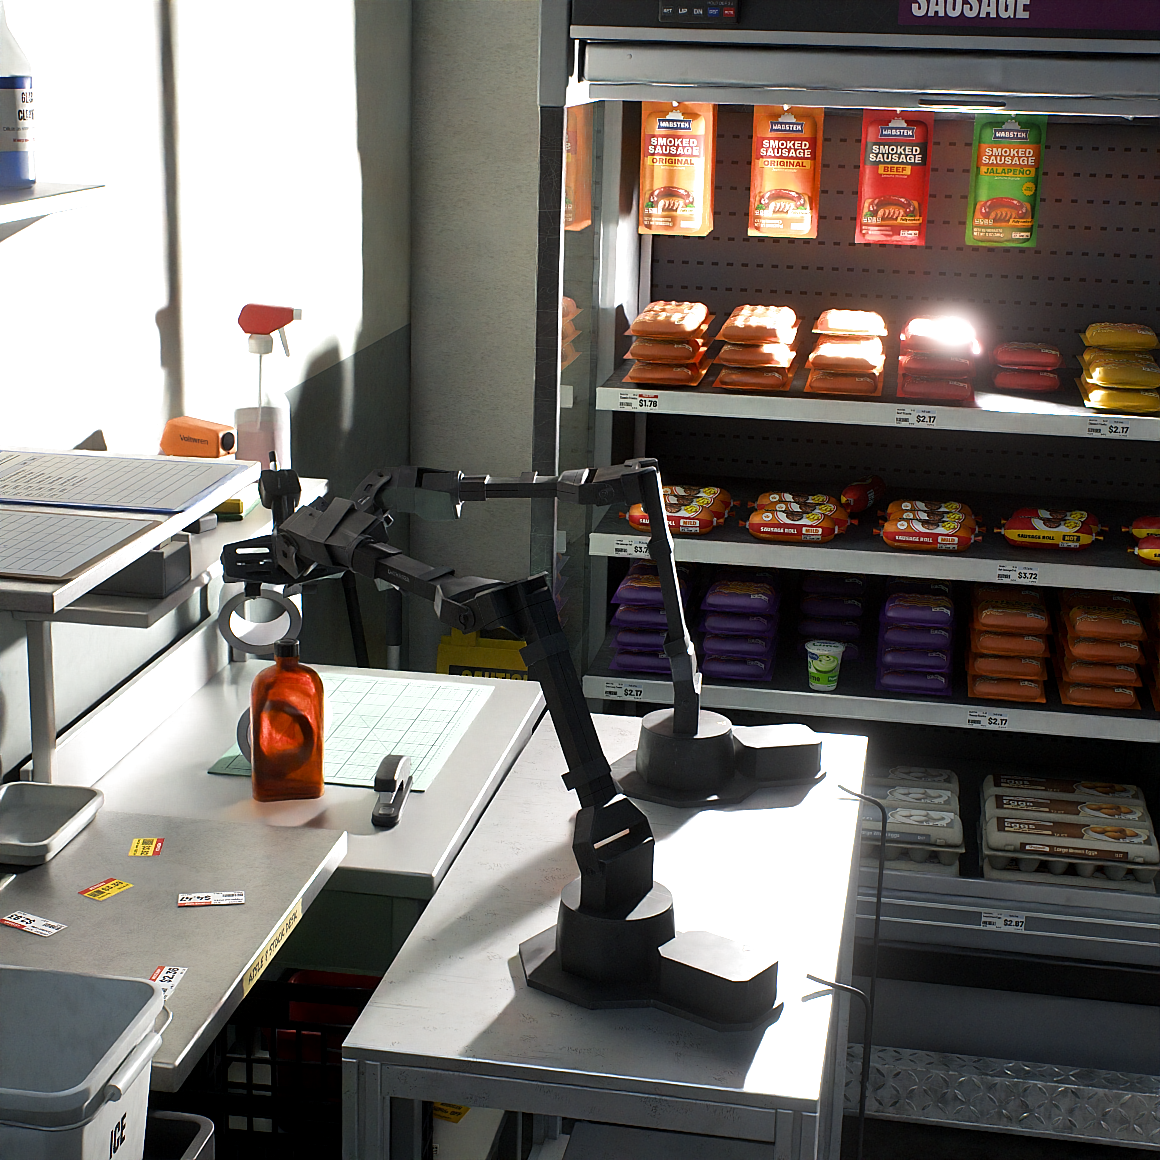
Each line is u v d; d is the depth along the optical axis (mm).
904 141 3614
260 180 3296
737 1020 2102
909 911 3422
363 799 2659
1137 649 3563
